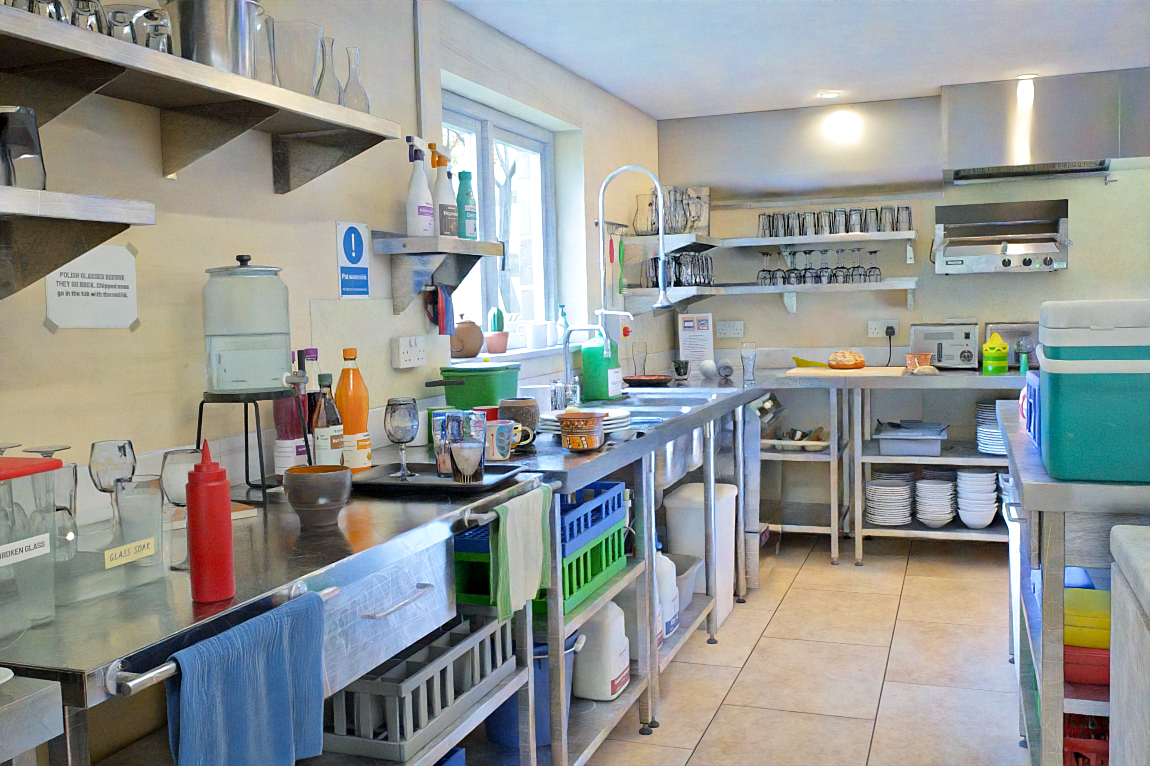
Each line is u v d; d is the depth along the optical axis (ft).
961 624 13.433
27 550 4.154
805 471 18.649
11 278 5.704
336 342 8.846
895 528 16.347
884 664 12.052
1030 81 15.450
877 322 17.954
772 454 15.646
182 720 3.895
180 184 7.095
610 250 15.178
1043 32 12.757
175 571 5.082
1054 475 6.906
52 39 4.859
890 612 14.018
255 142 7.849
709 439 12.755
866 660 12.201
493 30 11.844
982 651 12.387
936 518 16.157
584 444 8.671
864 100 16.897
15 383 5.854
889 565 16.451
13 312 5.842
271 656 4.416
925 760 9.536
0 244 5.713
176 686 3.992
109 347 6.501
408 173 10.021
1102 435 6.748
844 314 18.214
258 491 7.289
